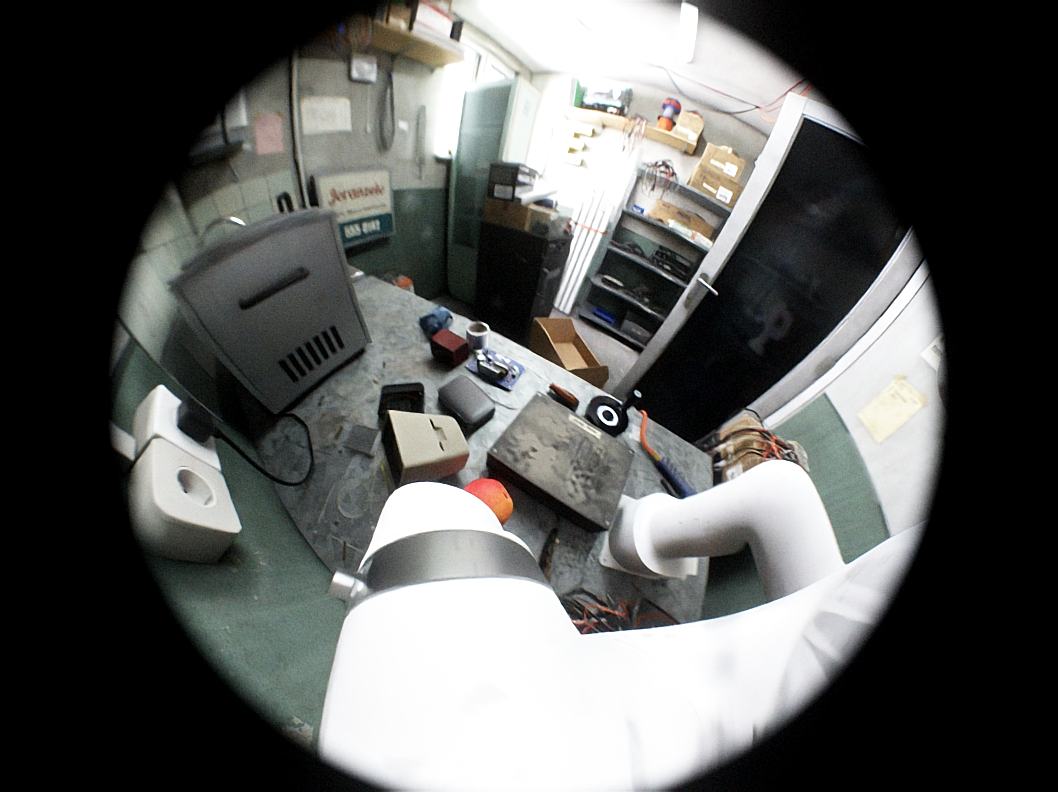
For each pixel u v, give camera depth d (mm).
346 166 641
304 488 227
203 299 85
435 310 508
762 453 456
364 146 628
